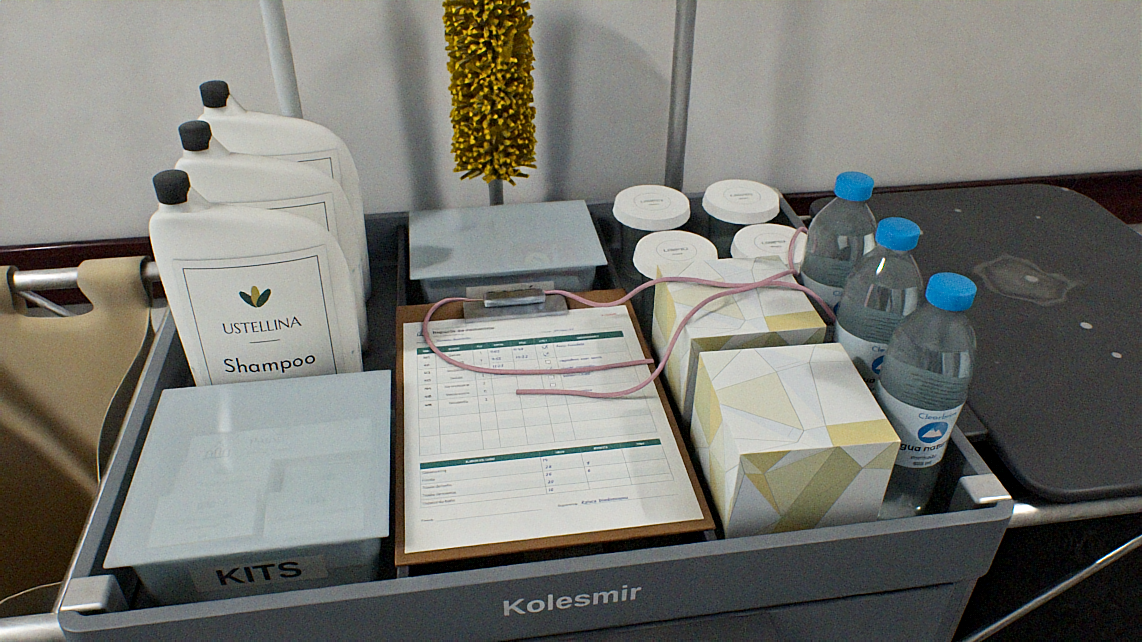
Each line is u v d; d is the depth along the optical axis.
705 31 1.093
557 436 0.716
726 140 1.184
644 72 1.112
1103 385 0.773
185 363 0.845
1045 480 0.679
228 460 0.705
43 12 0.965
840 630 0.694
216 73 1.031
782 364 0.681
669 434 0.719
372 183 1.140
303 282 0.717
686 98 1.023
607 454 0.699
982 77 1.190
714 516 0.678
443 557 0.616
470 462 0.691
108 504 0.645
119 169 1.078
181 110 1.049
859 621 0.691
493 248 0.951
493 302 0.853
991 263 0.939
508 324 0.843
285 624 0.585
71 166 1.067
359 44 1.037
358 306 0.857
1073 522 0.823
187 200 0.673
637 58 1.100
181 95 1.039
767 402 0.644
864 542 0.631
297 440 0.739
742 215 0.949
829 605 0.672
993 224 1.009
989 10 1.136
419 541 0.626
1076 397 0.760
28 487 1.097
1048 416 0.739
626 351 0.809
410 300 0.971
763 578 0.637
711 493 0.683
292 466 0.728
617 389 0.765
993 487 0.663
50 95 1.016
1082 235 0.989
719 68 1.124
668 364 0.788
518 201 1.188
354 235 0.822
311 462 0.729
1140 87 1.237
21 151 1.048
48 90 1.013
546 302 0.865
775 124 1.182
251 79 1.041
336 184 0.794
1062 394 0.763
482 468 0.686
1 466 1.072
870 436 0.615
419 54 1.055
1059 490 0.672
